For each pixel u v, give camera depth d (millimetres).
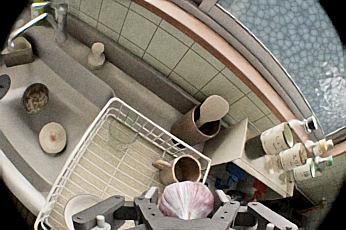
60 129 508
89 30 443
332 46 242
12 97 434
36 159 425
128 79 537
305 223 728
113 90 497
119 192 381
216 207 140
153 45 432
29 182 272
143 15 367
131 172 419
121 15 386
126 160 427
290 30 294
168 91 522
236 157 369
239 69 355
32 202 250
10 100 425
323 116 402
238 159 392
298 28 277
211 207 149
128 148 426
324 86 335
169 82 499
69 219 245
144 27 395
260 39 358
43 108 507
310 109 413
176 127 491
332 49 248
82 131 562
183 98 518
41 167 426
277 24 303
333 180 491
